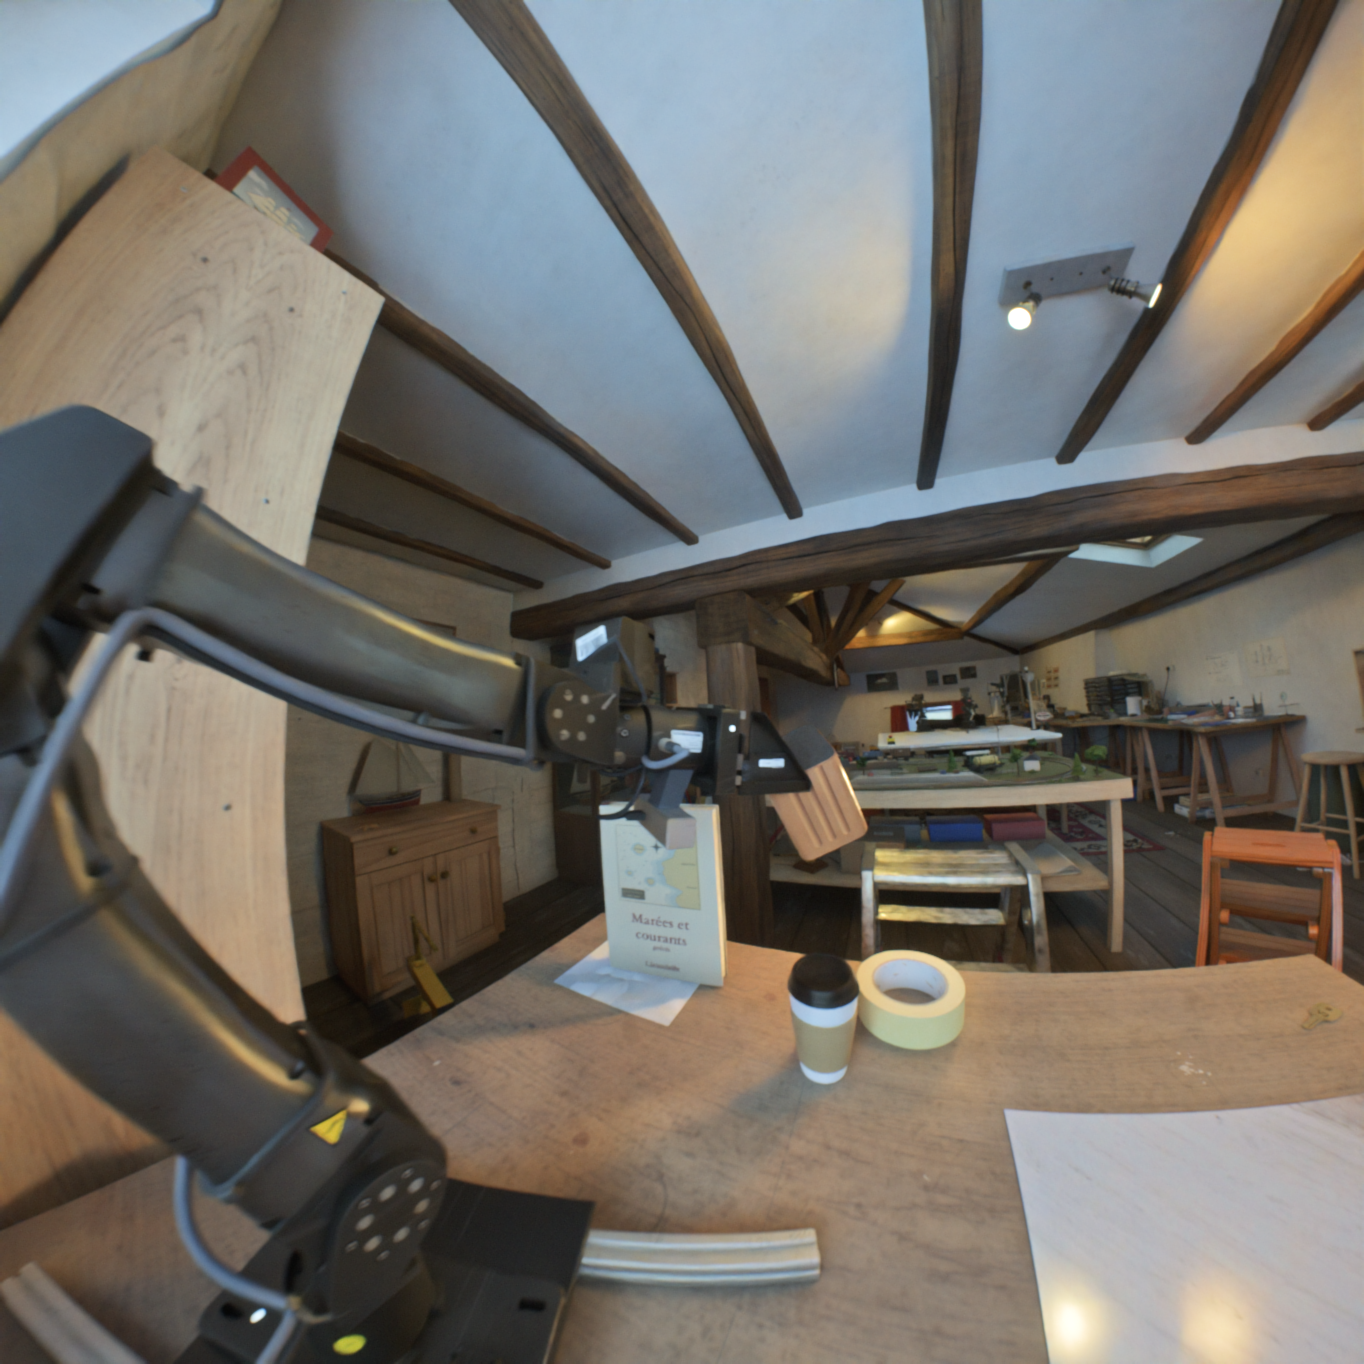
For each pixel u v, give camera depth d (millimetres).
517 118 377
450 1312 84
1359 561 1088
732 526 1889
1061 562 2884
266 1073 82
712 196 531
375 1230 78
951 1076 247
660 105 385
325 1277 59
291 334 315
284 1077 86
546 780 2684
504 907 2122
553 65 302
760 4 257
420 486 1275
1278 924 884
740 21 278
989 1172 160
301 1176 73
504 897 2201
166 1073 58
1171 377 800
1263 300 485
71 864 56
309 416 344
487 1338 76
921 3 232
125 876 70
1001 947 895
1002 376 926
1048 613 4274
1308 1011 156
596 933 553
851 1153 198
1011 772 1671
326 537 1566
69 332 143
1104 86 262
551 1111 245
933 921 951
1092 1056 222
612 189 482
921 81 328
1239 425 909
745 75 346
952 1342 74
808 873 1874
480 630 2352
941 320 743
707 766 329
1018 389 966
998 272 630
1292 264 380
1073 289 614
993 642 6538
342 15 191
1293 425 823
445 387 903
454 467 1248
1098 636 4027
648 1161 204
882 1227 142
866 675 8105
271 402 306
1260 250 389
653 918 456
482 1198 152
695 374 966
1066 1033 255
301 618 124
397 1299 72
